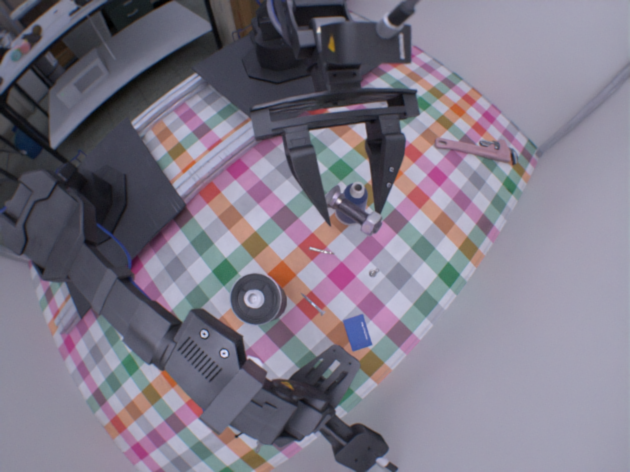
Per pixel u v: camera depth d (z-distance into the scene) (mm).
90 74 1205
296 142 209
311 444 412
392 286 514
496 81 603
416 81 673
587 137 358
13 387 226
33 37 605
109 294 188
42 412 257
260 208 551
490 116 654
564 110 473
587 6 227
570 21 289
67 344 439
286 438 202
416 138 612
